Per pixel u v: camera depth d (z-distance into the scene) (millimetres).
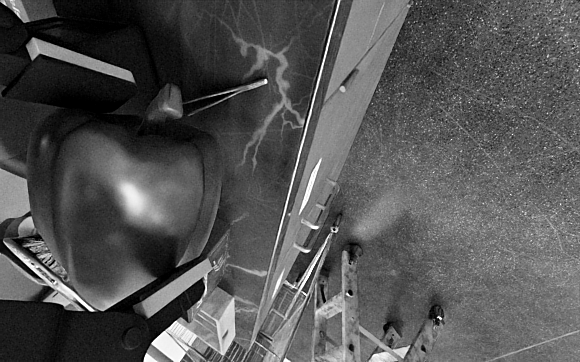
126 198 89
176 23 226
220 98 251
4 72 78
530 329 1384
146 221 94
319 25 174
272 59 204
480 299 1426
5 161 180
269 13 185
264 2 182
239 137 269
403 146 1142
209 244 353
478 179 1074
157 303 82
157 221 96
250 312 549
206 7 205
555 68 788
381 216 1419
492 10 780
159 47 250
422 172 1169
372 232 1517
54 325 53
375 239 1537
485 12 790
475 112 947
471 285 1401
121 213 90
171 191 97
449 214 1224
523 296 1290
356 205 1457
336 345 1675
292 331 1151
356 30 252
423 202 1252
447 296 1528
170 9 221
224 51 219
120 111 242
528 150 937
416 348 1436
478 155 1023
